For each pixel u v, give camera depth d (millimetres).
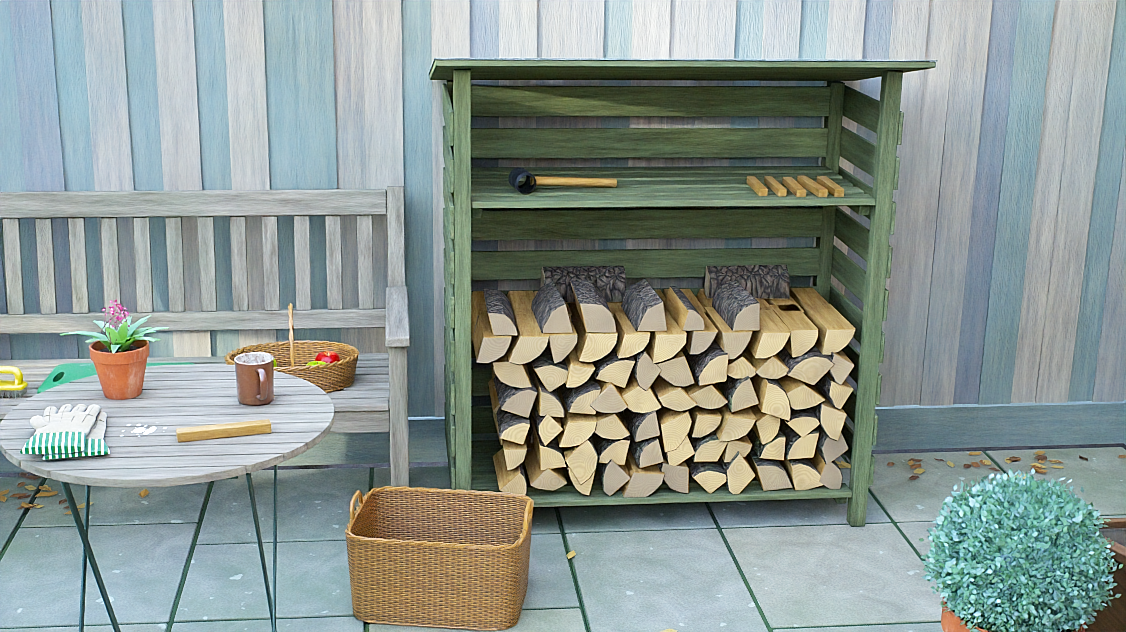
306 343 4223
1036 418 4900
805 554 4117
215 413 3076
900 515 4380
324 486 4515
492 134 4339
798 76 4219
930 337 4778
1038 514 3089
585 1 4343
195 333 4503
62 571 3937
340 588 3871
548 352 4190
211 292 4348
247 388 3107
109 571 3943
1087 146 4647
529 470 4259
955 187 4638
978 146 4616
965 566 3133
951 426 4874
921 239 4686
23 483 4490
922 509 4424
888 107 3938
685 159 4524
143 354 3132
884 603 3844
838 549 4151
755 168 4412
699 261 4523
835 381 4168
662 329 4090
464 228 3906
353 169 4420
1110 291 4801
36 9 4178
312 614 3733
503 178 4203
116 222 4284
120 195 4261
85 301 4312
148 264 4314
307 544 4122
